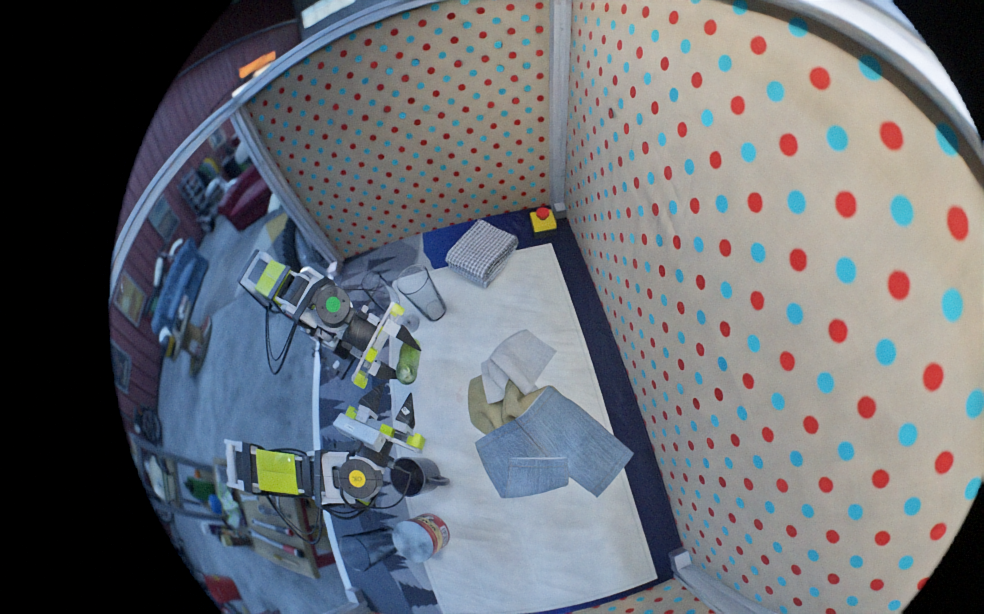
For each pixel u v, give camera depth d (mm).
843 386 130
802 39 68
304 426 1166
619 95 344
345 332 367
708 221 263
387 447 360
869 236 94
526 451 547
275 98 257
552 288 756
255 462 192
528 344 674
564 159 729
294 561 397
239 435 992
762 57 111
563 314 719
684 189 286
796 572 131
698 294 316
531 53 456
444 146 618
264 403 1175
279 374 1301
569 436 573
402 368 396
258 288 290
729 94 166
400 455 530
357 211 677
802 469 166
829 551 100
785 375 194
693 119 225
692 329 345
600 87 389
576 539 464
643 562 430
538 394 604
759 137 159
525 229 861
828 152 104
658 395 493
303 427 1161
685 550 418
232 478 140
